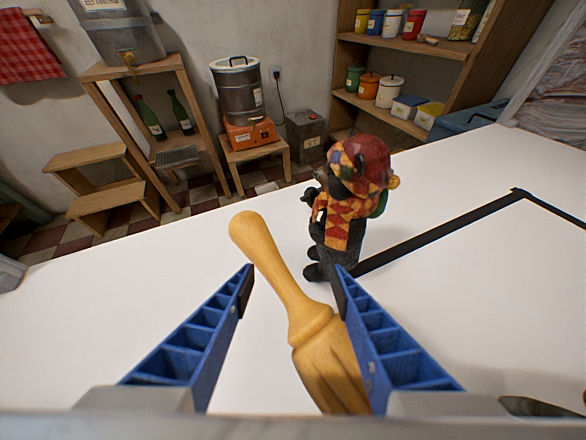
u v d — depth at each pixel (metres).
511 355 0.195
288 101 1.541
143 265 0.283
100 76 0.795
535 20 0.719
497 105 0.835
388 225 0.311
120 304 0.247
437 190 0.361
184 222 0.336
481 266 0.258
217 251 0.293
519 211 0.318
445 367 0.191
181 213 1.369
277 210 0.345
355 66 1.414
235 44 1.192
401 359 0.064
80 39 0.955
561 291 0.233
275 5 1.147
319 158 1.723
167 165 1.021
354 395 0.085
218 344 0.071
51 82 1.008
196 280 0.264
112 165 1.359
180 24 1.050
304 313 0.105
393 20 1.021
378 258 0.273
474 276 0.250
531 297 0.230
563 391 0.176
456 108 0.871
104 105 0.856
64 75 0.954
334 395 0.088
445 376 0.057
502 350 0.198
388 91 1.188
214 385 0.068
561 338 0.202
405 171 0.403
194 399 0.054
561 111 0.434
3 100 0.986
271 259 0.121
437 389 0.056
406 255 0.274
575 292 0.231
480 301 0.230
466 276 0.250
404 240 0.291
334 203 0.156
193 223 0.334
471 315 0.220
